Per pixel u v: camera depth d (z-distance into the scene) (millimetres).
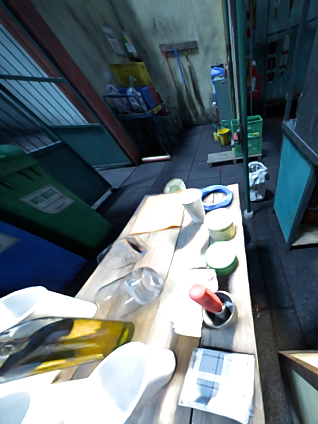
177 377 268
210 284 304
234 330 300
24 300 304
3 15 1964
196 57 3717
